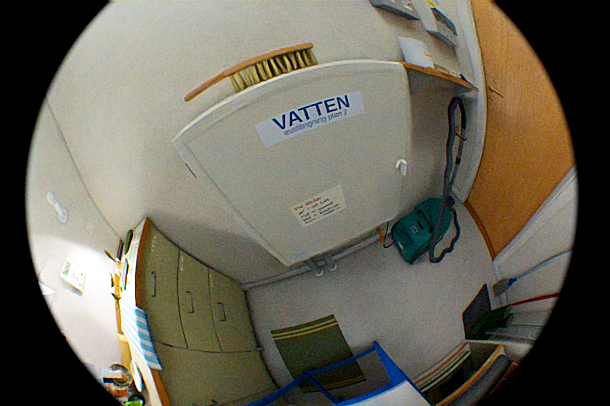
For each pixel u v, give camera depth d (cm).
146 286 25.7
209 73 23.9
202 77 23.9
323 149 31.7
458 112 45.1
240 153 27.7
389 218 58.3
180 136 21.3
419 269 74.4
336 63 21.0
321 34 22.6
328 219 47.1
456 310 35.2
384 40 22.8
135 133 22.7
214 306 57.8
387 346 46.9
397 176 43.2
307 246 54.2
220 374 19.4
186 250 62.0
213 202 49.5
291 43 24.0
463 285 45.0
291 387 21.5
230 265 78.2
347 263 96.8
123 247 39.7
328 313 77.9
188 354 18.1
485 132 32.8
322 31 21.8
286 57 21.7
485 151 41.2
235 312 69.7
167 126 28.2
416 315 54.0
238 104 21.7
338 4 11.8
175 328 25.1
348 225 52.3
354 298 79.7
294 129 27.5
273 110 24.2
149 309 19.5
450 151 43.3
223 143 25.4
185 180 41.0
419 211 74.2
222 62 23.1
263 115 24.3
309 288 92.9
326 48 26.3
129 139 22.1
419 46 14.2
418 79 28.8
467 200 81.2
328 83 22.7
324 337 66.2
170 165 35.9
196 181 42.6
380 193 46.0
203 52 18.3
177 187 41.3
